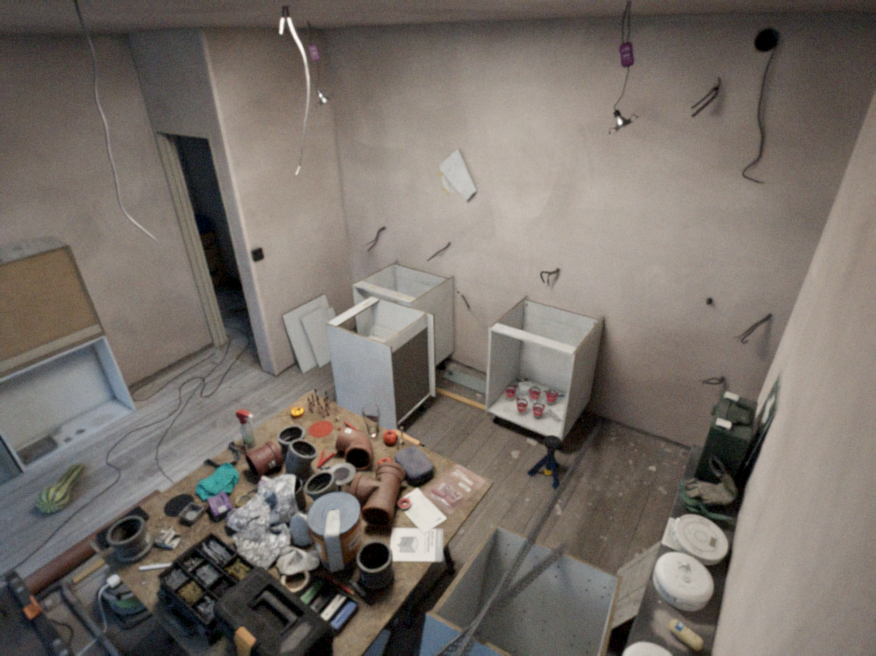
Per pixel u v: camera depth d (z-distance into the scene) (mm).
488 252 3653
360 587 1775
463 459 3363
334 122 3972
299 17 2360
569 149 2986
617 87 2687
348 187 4195
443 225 3786
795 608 675
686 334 3055
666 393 3306
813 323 1294
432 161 3594
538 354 3717
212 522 2025
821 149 2291
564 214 3184
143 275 3936
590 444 3187
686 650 1173
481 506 3014
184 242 4134
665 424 3410
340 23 2945
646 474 3221
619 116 1895
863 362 741
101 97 3346
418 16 2449
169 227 4007
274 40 3327
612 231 3050
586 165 2968
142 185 3739
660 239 2903
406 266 4199
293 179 3792
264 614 1508
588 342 3134
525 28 2829
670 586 1267
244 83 3236
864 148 1332
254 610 1518
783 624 703
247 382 4164
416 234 3982
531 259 3468
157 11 1809
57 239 3219
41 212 3242
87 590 2537
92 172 3431
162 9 1739
